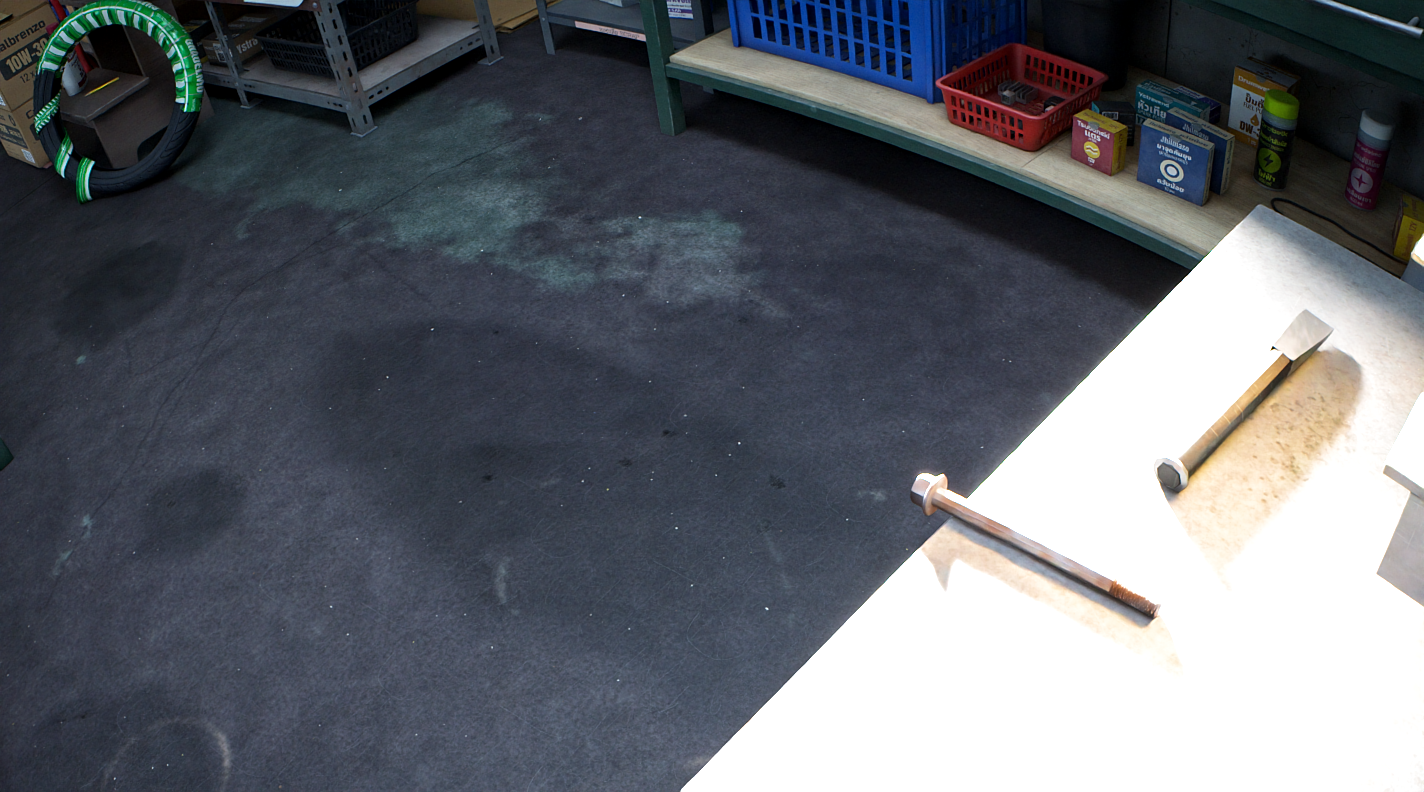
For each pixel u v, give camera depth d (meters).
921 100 1.938
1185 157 1.652
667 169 2.222
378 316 2.073
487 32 2.539
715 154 2.236
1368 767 0.473
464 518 1.776
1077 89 1.886
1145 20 1.910
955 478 1.712
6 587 1.859
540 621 1.660
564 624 1.652
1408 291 0.634
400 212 2.263
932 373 1.830
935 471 1.722
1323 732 0.484
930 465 1.729
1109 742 0.494
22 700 1.719
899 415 1.788
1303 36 1.193
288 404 1.977
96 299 2.305
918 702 0.514
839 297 1.948
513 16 2.729
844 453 1.758
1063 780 0.488
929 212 2.063
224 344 2.108
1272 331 0.616
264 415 1.972
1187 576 0.532
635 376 1.894
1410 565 0.419
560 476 1.797
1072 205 1.764
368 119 2.470
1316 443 0.567
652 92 2.418
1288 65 1.756
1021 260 1.966
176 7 2.712
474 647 1.651
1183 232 1.677
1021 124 1.823
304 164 2.461
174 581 1.796
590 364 1.922
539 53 2.616
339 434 1.914
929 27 1.770
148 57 2.453
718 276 2.010
